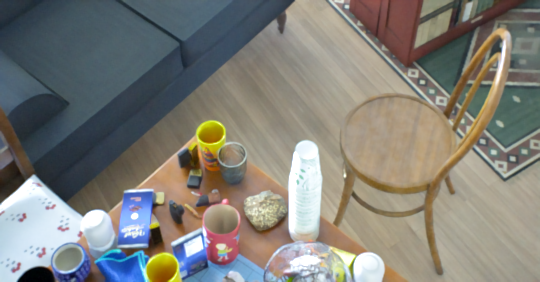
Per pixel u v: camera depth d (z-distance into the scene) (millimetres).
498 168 2892
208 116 3100
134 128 2724
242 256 1830
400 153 2383
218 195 1913
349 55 3307
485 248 2678
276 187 1961
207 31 2806
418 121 2465
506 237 2705
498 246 2682
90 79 2593
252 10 3008
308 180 1648
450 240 2701
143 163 2952
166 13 2806
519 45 3310
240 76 3242
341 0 3533
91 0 2858
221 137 1977
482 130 1999
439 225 2741
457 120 2390
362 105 2554
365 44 3349
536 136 2987
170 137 3033
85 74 2609
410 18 3052
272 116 3092
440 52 3297
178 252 1689
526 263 2639
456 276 2610
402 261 2650
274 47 3351
